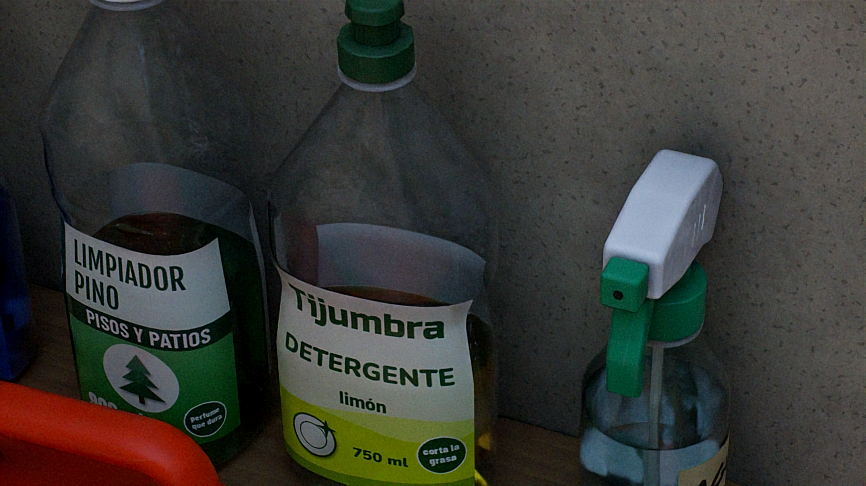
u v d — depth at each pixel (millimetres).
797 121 825
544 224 908
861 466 912
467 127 895
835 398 897
